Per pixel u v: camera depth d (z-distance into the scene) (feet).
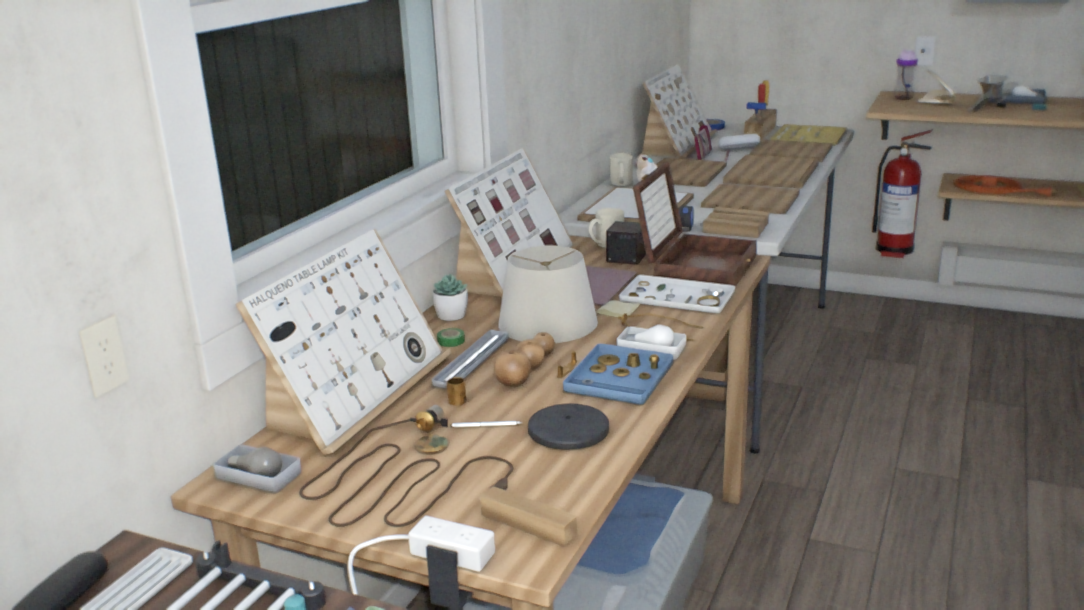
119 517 5.275
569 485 5.436
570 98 10.242
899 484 9.649
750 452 10.308
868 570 8.457
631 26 11.670
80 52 4.692
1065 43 12.057
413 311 6.896
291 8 6.438
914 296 13.886
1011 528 8.924
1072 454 10.025
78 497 5.007
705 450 10.381
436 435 5.941
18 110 4.430
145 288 5.246
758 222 9.219
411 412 6.290
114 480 5.212
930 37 12.626
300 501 5.395
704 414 11.097
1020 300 13.321
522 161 8.819
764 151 11.977
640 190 8.140
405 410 6.318
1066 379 11.525
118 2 4.858
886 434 10.535
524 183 8.718
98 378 5.006
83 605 4.652
